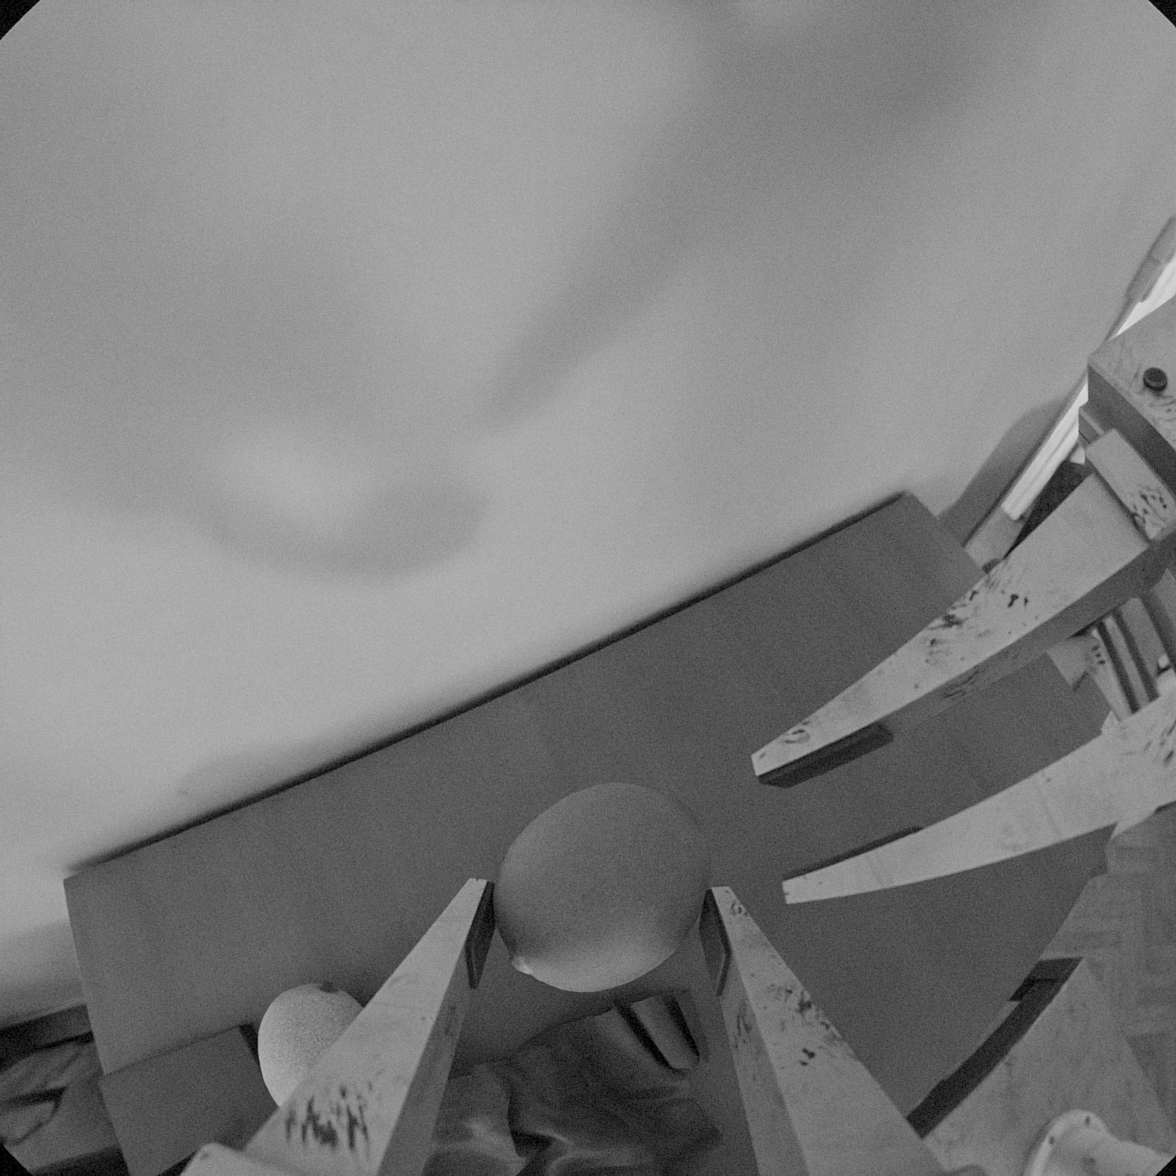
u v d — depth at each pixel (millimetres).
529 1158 169
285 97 77
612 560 335
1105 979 741
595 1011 262
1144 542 71
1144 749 61
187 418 130
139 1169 134
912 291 266
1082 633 890
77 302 82
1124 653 1352
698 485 320
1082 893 890
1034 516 644
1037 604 88
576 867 126
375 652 279
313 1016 192
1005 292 323
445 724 364
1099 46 134
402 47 81
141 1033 196
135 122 61
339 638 254
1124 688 774
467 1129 175
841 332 268
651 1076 216
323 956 262
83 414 104
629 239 166
